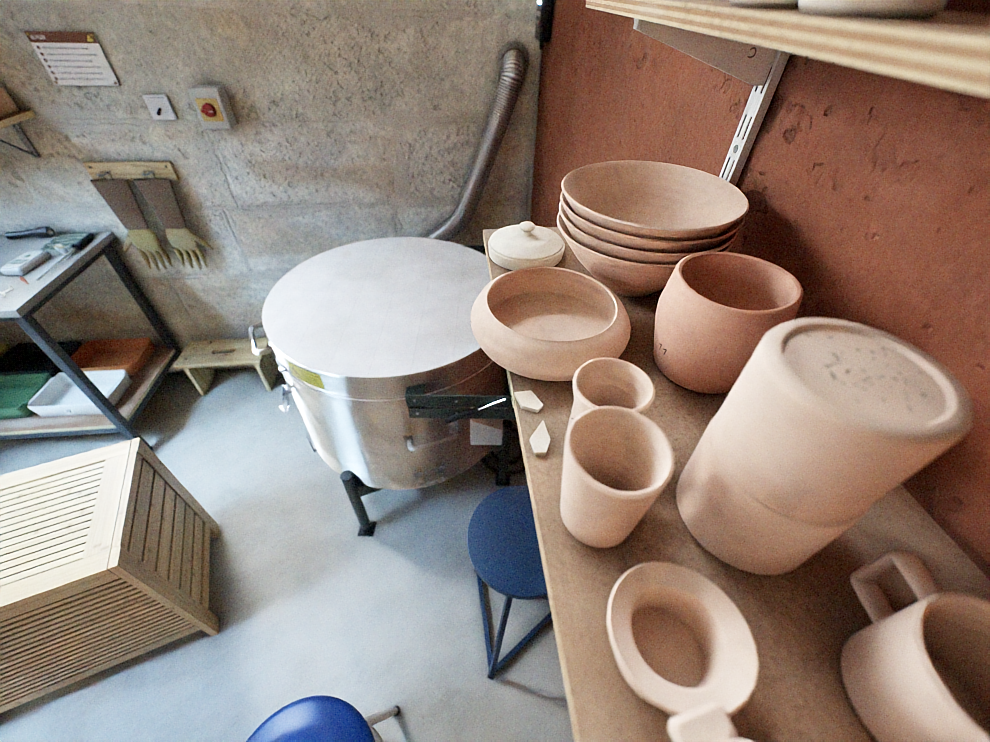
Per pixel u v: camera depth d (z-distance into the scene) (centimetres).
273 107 158.8
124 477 123.8
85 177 168.2
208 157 167.9
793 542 26.4
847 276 41.9
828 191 43.6
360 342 123.7
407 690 136.6
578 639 27.4
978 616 23.1
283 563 164.9
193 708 132.1
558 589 29.6
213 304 213.1
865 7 21.1
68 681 127.7
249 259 199.0
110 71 146.0
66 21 137.0
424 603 155.6
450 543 172.2
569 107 127.7
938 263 34.0
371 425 127.2
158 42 142.6
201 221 184.9
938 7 21.0
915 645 21.3
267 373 227.6
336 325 129.3
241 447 204.1
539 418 41.0
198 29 141.4
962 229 32.1
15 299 144.5
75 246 169.0
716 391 42.4
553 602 29.0
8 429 181.9
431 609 154.2
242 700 133.8
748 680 22.3
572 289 54.4
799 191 47.2
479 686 137.8
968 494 33.1
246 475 192.9
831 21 20.2
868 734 24.1
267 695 134.9
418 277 150.8
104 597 111.1
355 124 165.2
